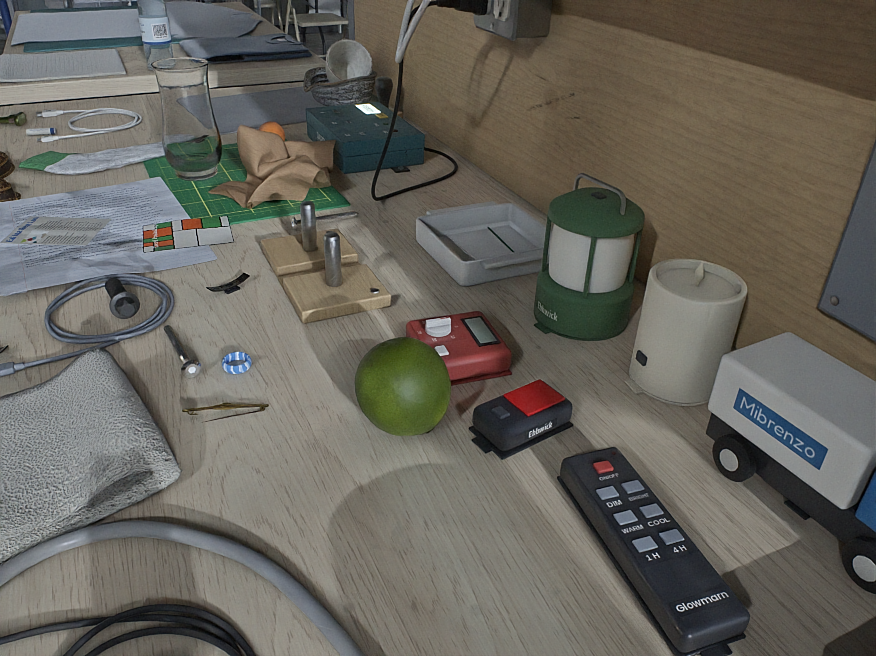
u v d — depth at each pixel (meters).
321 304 0.679
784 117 0.560
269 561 0.428
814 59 0.526
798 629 0.409
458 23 1.019
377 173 0.883
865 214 0.497
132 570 0.430
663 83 0.674
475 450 0.532
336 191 0.954
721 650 0.394
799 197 0.563
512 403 0.539
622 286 0.660
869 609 0.422
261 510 0.475
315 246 0.773
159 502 0.478
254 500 0.482
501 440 0.517
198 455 0.518
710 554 0.454
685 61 0.643
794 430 0.453
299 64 1.787
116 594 0.415
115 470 0.459
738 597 0.427
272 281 0.743
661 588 0.405
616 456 0.499
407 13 0.771
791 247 0.579
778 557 0.454
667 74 0.666
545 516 0.478
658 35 0.667
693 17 0.623
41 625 0.396
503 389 0.597
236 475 0.502
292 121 1.221
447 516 0.476
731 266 0.643
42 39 1.935
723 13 0.593
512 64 0.910
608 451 0.503
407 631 0.401
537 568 0.442
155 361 0.615
